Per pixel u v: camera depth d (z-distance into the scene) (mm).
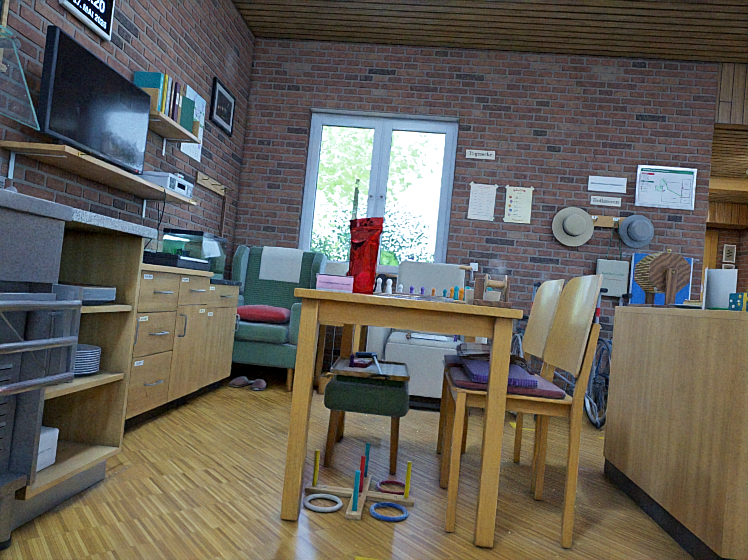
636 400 2211
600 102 4380
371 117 4650
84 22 2421
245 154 4622
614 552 1680
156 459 2114
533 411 1744
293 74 4613
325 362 4497
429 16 4041
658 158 4320
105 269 1887
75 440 1873
